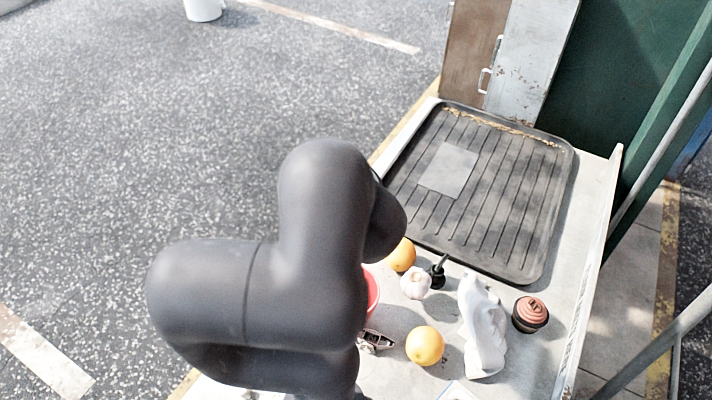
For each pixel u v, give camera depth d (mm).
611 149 1380
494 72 1227
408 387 745
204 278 322
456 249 949
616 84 1257
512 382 757
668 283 1876
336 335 322
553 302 873
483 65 2490
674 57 1139
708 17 813
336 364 486
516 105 1252
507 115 1285
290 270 323
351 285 326
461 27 2420
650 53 1163
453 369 770
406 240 889
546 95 1295
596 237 940
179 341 349
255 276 323
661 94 978
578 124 1388
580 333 762
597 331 1705
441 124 1249
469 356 762
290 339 324
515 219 1017
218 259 330
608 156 1399
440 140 1202
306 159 339
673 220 2143
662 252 1997
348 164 339
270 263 330
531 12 1082
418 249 951
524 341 812
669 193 2278
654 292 1842
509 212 1029
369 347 770
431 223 996
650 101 1236
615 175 1058
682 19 1078
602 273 1901
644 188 1077
